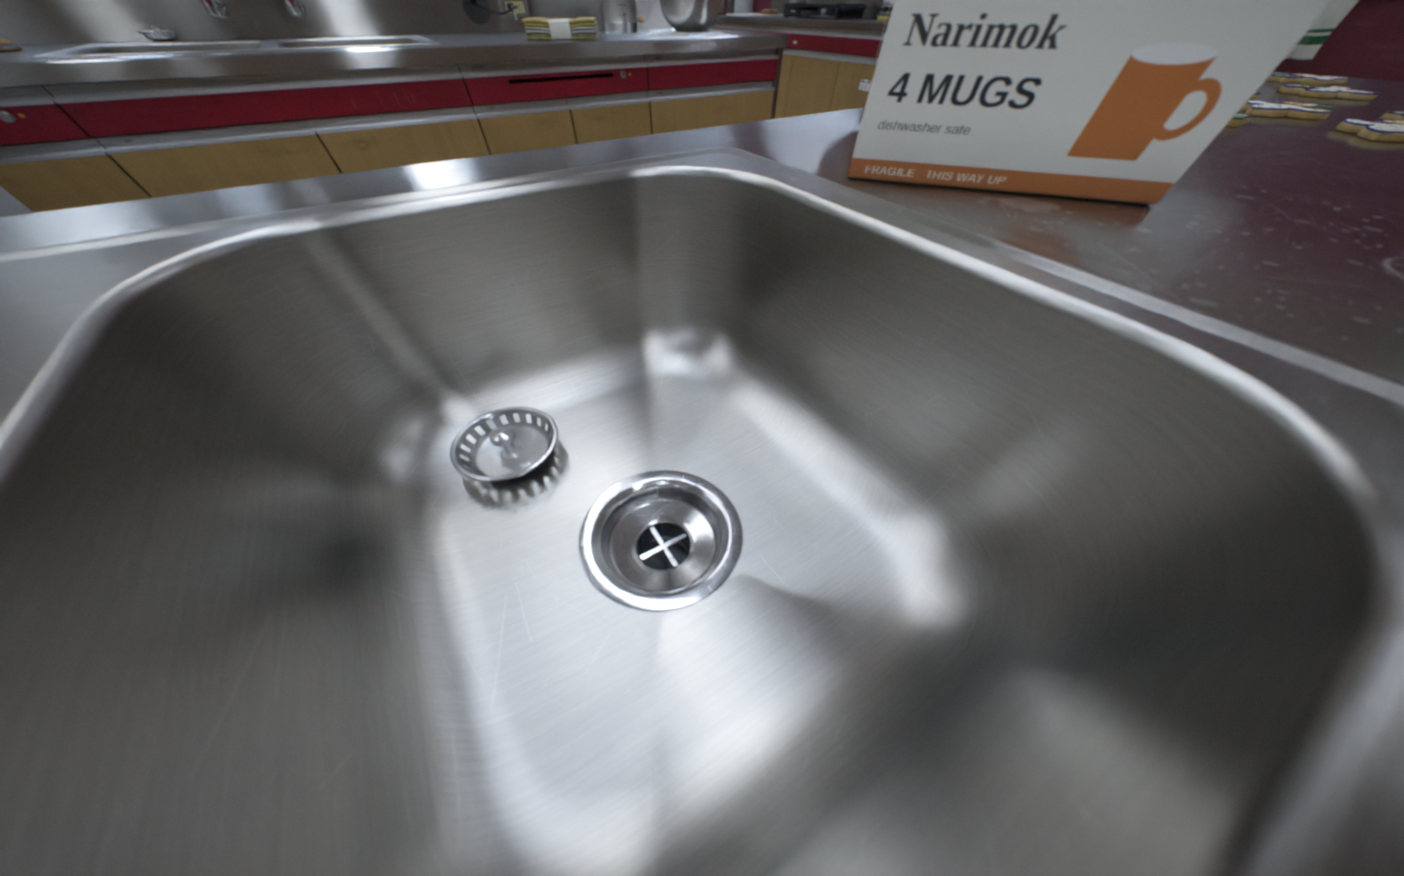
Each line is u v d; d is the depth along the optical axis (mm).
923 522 287
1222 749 84
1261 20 203
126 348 177
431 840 175
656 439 364
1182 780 83
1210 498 148
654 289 397
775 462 344
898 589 268
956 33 236
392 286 287
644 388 409
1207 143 239
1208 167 331
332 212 254
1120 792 90
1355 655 86
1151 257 215
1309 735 77
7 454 122
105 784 104
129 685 118
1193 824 74
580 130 1444
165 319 200
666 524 339
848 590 270
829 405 339
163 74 936
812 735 208
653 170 323
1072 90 239
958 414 247
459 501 317
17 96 886
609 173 314
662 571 307
